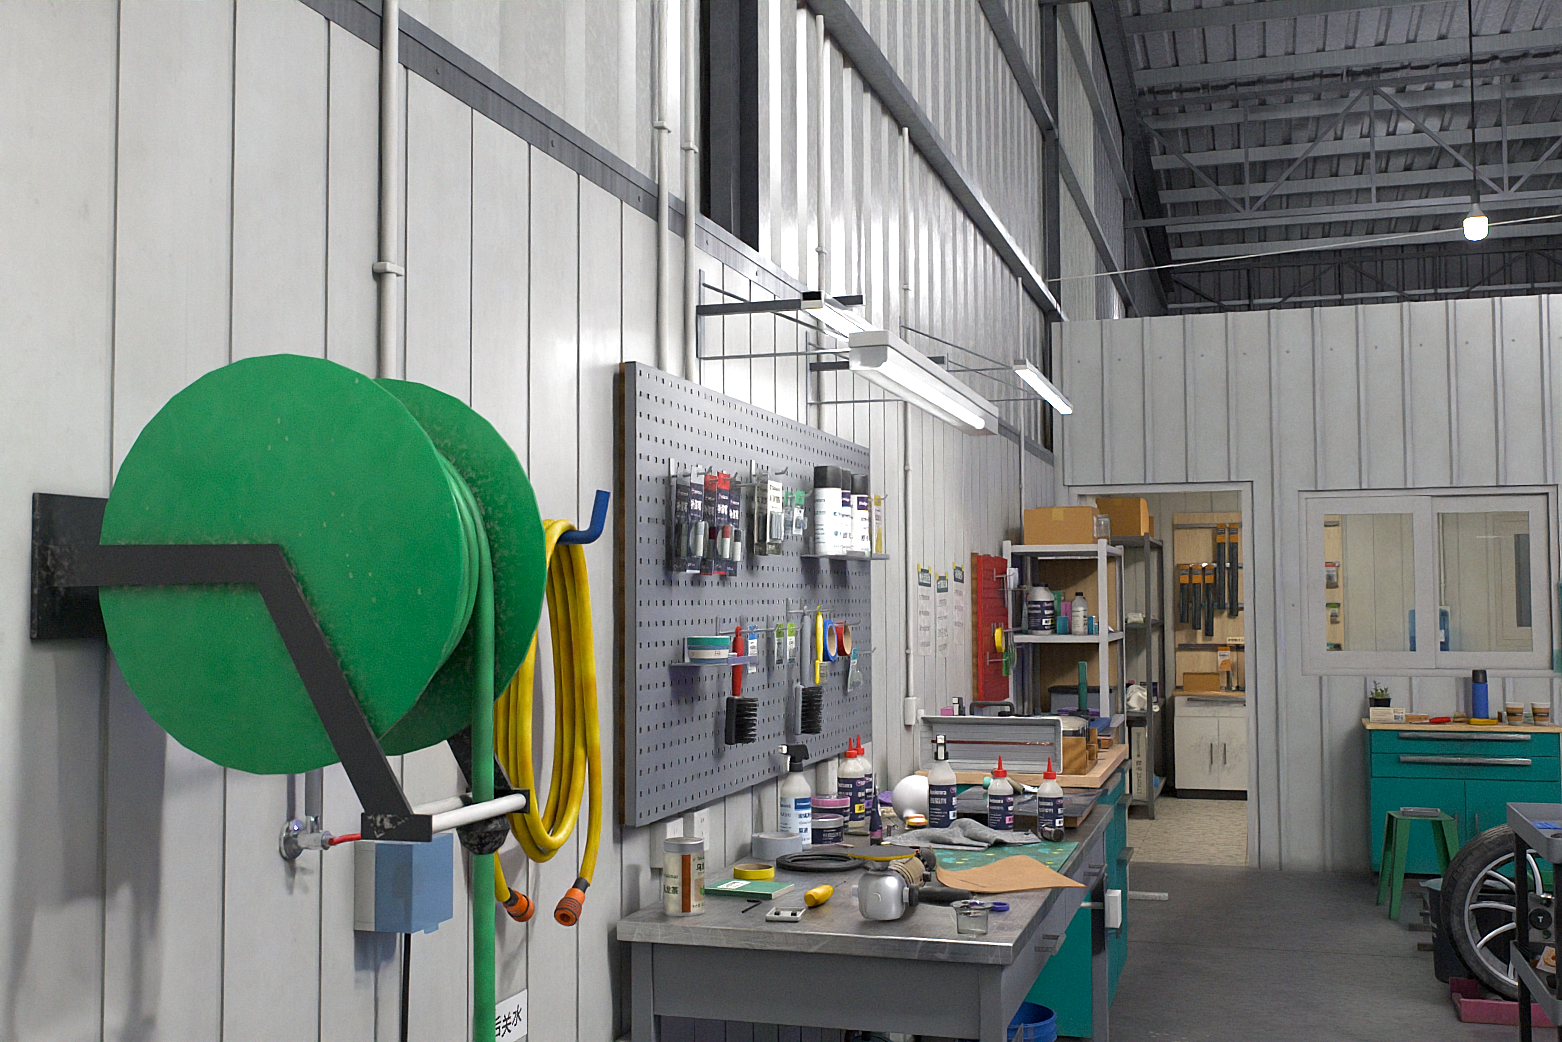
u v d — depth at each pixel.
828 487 3.790
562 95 2.845
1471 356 8.233
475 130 2.357
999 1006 2.573
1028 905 2.873
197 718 1.456
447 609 1.385
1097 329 8.810
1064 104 10.470
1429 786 7.808
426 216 2.213
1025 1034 3.644
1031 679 7.844
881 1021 2.634
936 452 5.659
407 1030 2.033
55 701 1.516
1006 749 4.605
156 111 1.673
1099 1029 4.196
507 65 2.687
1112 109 13.909
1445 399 8.260
